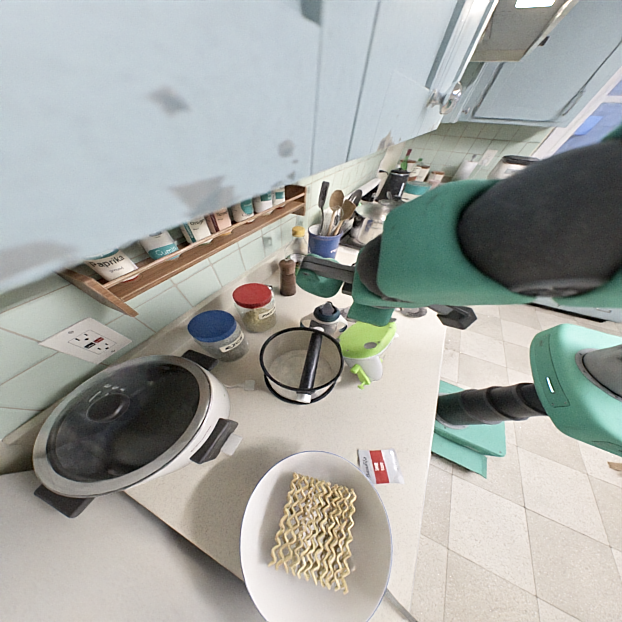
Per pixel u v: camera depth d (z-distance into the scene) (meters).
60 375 0.342
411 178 1.694
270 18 0.057
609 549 0.859
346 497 0.290
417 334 0.601
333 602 0.237
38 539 0.228
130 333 0.414
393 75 0.143
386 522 0.272
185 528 0.311
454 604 0.747
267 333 0.581
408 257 0.108
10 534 0.219
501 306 1.930
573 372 0.471
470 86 0.847
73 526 0.262
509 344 1.611
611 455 1.102
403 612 0.263
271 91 0.068
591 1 0.901
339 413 0.437
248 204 0.442
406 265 0.108
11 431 0.322
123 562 0.248
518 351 1.567
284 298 0.688
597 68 1.014
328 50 0.080
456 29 0.221
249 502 0.280
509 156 1.263
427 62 0.217
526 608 0.747
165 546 0.299
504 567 0.813
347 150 0.139
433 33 0.190
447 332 1.673
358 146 0.151
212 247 0.405
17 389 0.302
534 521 0.909
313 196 0.796
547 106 1.155
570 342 0.533
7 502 0.251
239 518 0.321
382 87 0.137
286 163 0.092
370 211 0.853
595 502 0.963
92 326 0.342
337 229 0.697
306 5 0.070
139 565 0.254
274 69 0.065
